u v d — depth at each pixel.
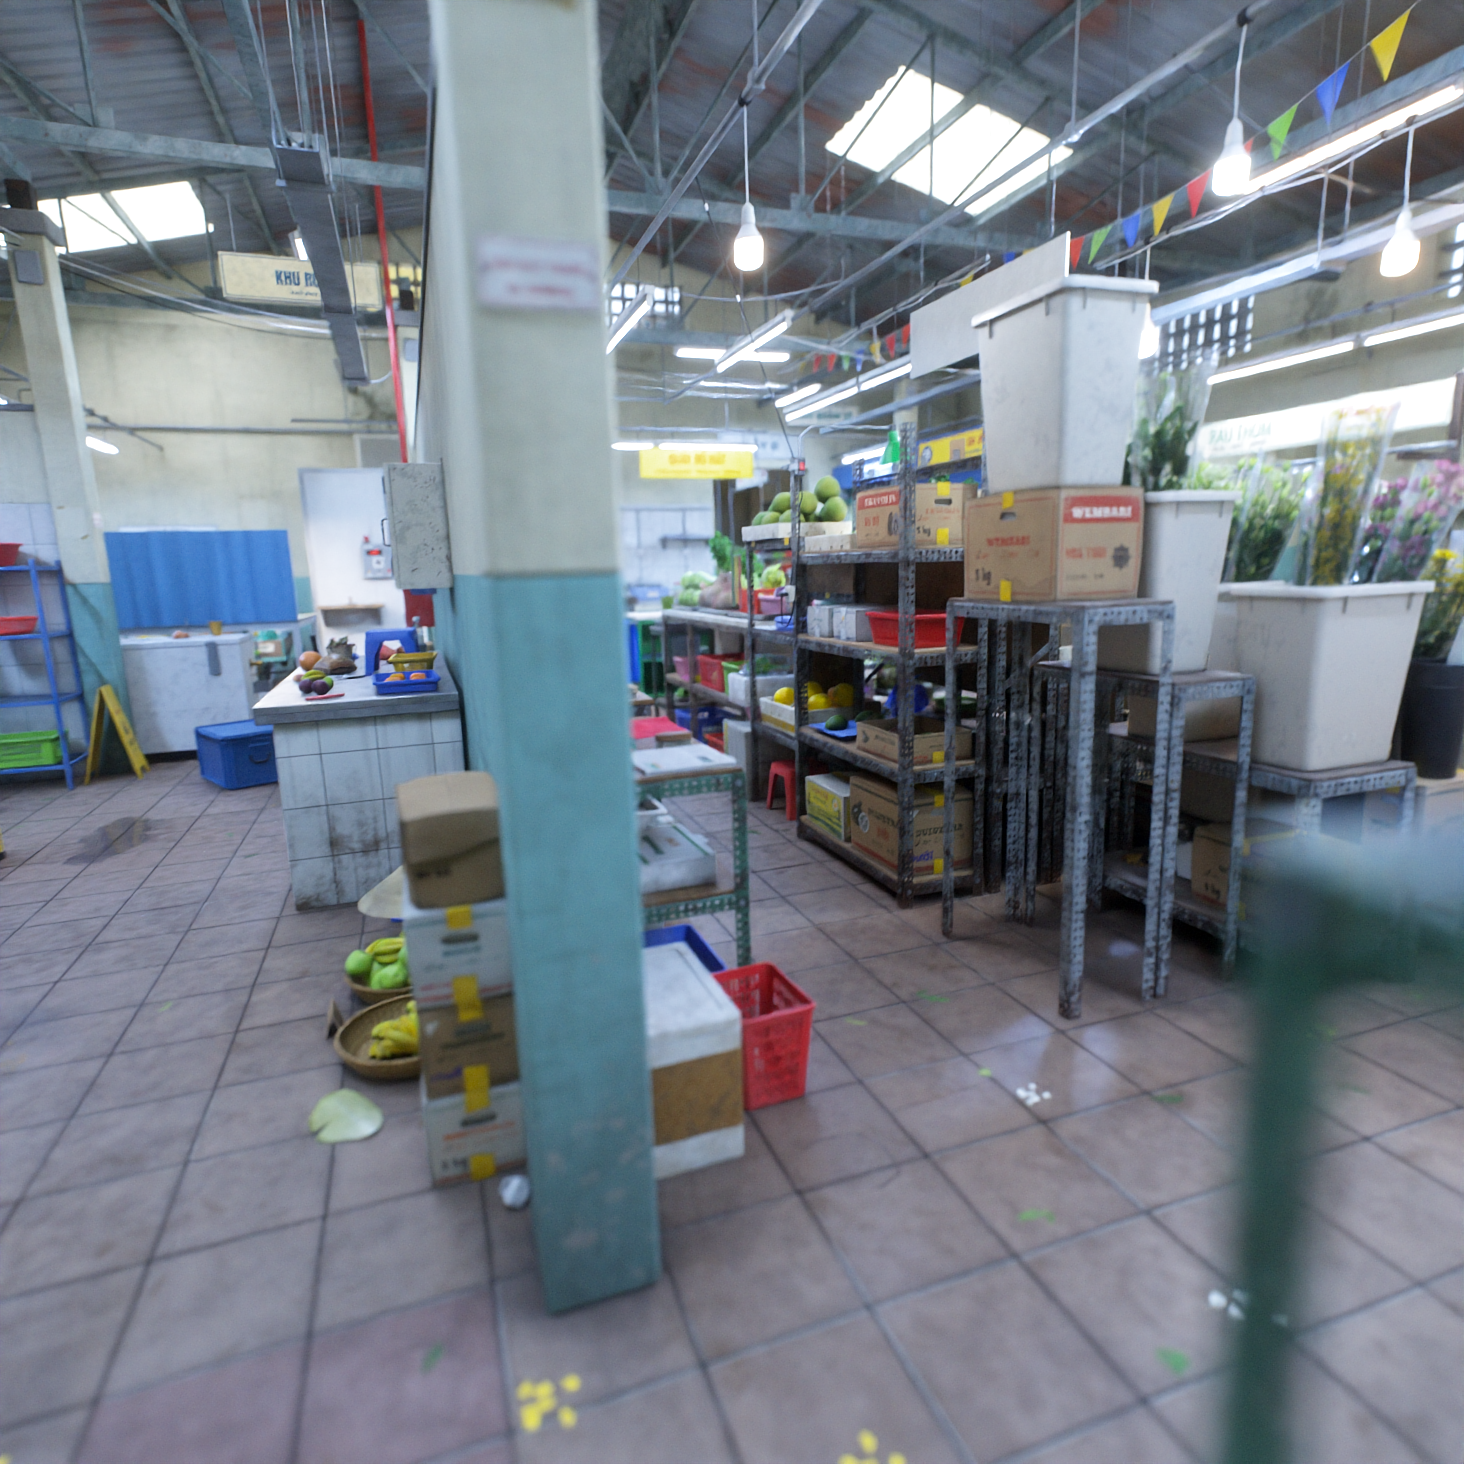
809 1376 1.401
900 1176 1.842
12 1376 1.455
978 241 6.822
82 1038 2.510
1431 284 7.401
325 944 3.087
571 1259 1.516
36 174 7.484
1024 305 2.359
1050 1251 1.635
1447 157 6.982
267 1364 1.456
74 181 7.744
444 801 1.810
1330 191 7.661
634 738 2.669
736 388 12.431
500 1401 1.377
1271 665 2.455
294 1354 1.472
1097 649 2.677
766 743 4.762
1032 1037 2.354
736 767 2.249
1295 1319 0.328
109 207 8.082
